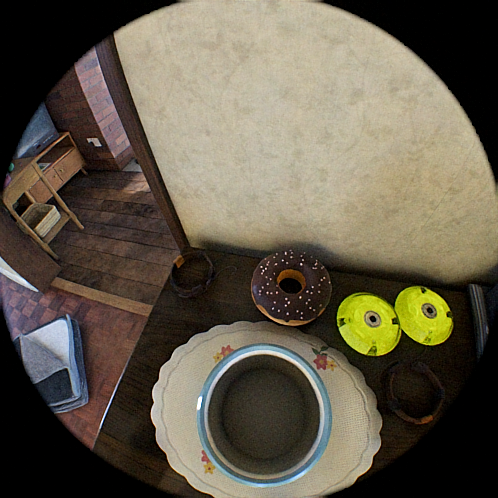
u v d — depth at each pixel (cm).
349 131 19.9
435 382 21.5
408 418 19.5
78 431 87.8
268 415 21.3
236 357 14.8
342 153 21.7
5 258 106.3
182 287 32.2
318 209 28.1
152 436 21.1
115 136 208.0
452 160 18.8
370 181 23.3
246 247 38.2
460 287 32.5
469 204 21.5
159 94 21.1
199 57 17.7
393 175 22.0
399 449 18.6
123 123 23.4
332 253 34.0
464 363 22.9
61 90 160.0
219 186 29.0
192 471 18.9
